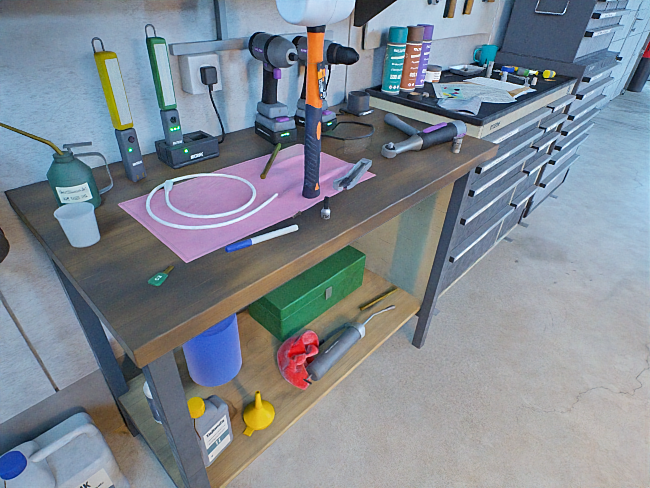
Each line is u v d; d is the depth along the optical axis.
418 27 1.347
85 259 0.622
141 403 1.157
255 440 1.083
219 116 0.992
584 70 1.825
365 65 1.434
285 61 0.917
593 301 1.958
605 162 3.485
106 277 0.590
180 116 1.002
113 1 0.792
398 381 1.522
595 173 3.274
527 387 1.527
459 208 1.251
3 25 0.690
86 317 0.978
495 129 1.304
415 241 1.560
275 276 0.627
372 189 0.867
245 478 1.209
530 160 1.818
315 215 0.765
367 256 1.792
